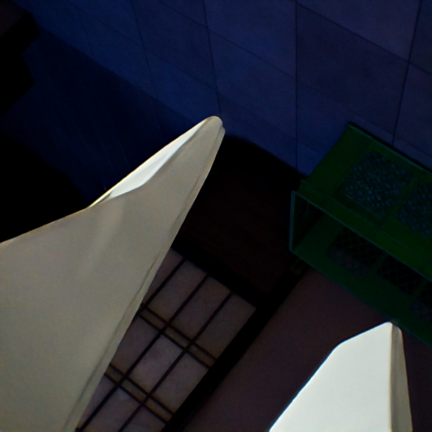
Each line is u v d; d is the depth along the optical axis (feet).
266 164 8.400
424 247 6.429
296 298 7.983
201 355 7.589
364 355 0.454
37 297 0.252
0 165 15.405
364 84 6.372
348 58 6.240
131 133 10.948
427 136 6.358
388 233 6.467
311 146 7.784
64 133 13.117
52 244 0.269
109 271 0.285
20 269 0.252
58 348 0.249
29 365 0.237
